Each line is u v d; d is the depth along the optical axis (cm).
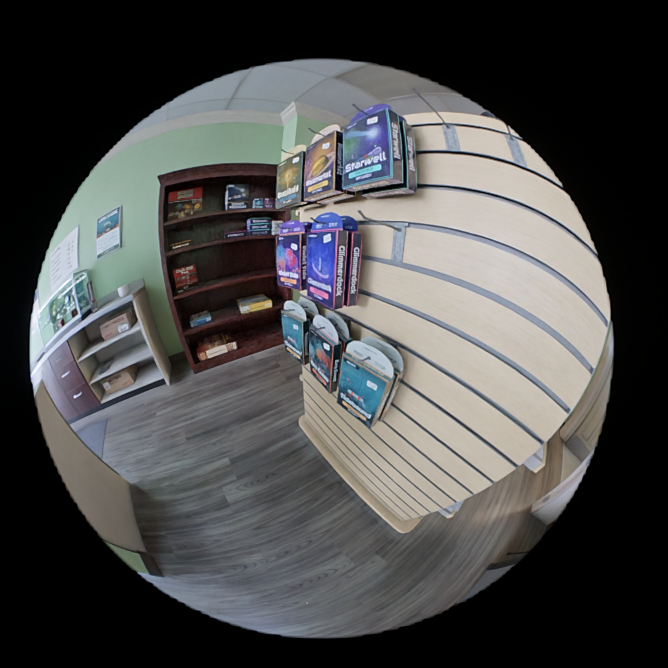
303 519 60.3
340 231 26.3
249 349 170.8
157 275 109.3
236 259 151.5
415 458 37.6
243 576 25.8
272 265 177.4
